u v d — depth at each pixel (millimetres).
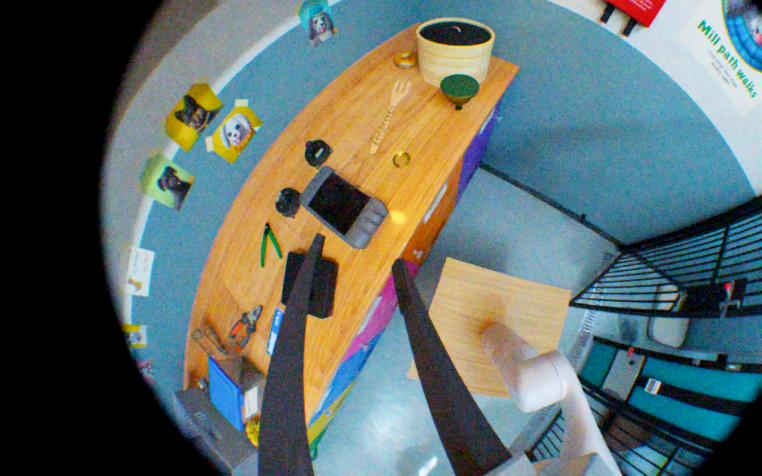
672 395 318
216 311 303
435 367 58
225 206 342
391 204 470
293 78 392
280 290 371
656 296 1223
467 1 542
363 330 550
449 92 487
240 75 244
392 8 526
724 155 360
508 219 1425
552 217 1453
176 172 170
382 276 413
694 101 352
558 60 601
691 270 976
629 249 1268
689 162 527
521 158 1222
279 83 360
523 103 870
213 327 279
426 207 474
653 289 1275
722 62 174
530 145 1086
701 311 301
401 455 739
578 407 168
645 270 1337
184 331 181
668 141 548
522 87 796
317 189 431
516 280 574
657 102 473
